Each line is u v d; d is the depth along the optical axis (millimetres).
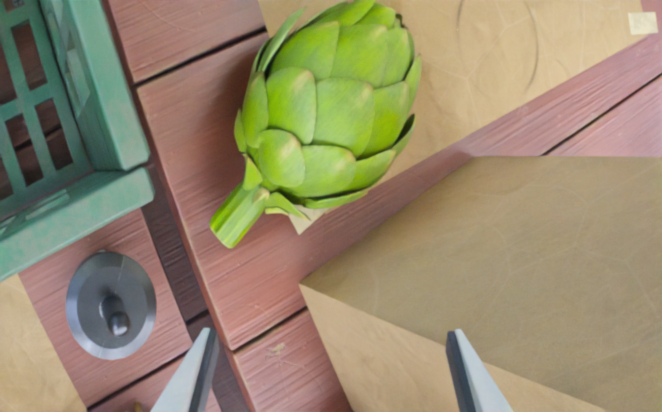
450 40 423
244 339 362
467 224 334
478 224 328
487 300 255
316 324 382
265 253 365
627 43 525
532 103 464
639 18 535
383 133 301
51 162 327
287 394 377
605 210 271
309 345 382
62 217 191
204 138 344
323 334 382
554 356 202
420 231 356
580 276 235
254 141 306
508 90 451
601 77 507
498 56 445
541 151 471
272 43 308
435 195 401
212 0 341
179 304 421
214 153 348
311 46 291
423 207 390
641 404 160
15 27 317
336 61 290
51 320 342
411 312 279
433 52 416
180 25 333
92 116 234
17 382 332
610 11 512
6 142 314
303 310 381
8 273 183
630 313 198
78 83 259
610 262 232
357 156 301
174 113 335
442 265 304
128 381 367
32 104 320
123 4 317
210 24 342
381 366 345
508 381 213
